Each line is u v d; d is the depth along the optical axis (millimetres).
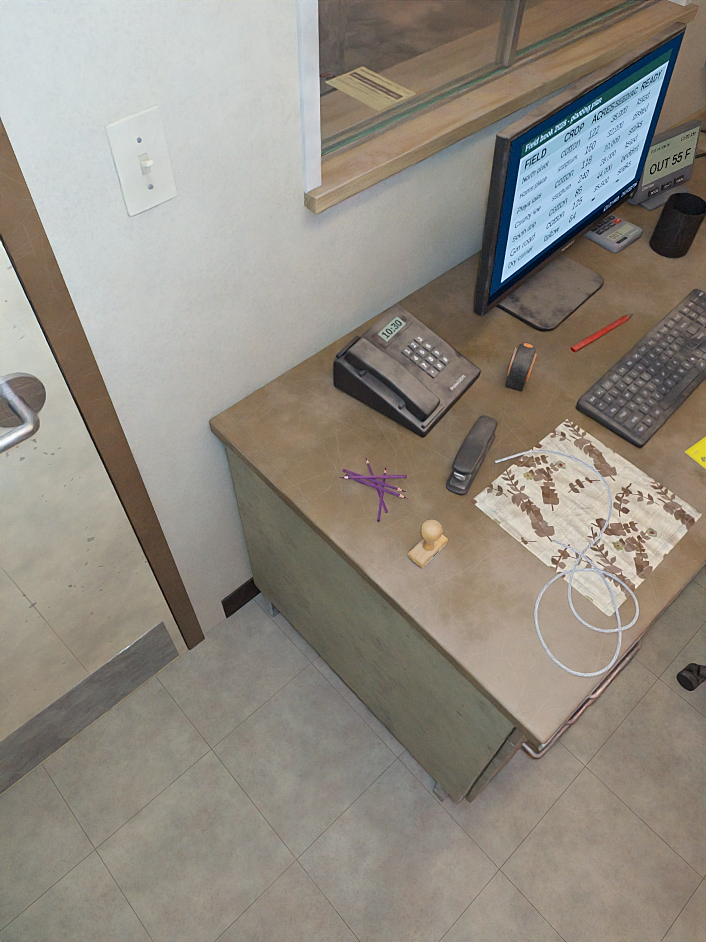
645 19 1441
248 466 1181
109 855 1468
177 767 1575
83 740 1607
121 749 1596
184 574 1510
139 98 786
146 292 964
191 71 809
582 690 936
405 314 1278
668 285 1443
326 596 1301
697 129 1569
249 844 1485
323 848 1482
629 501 1119
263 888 1437
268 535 1368
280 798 1539
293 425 1205
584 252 1505
